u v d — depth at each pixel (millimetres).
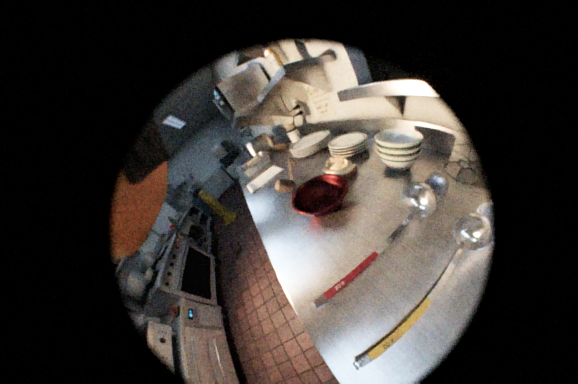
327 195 387
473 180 174
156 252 1438
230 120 913
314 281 256
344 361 148
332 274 248
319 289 242
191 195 3852
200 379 465
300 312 229
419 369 87
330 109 562
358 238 267
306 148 590
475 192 162
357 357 144
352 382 120
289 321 1025
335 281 238
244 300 1356
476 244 121
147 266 1024
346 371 136
